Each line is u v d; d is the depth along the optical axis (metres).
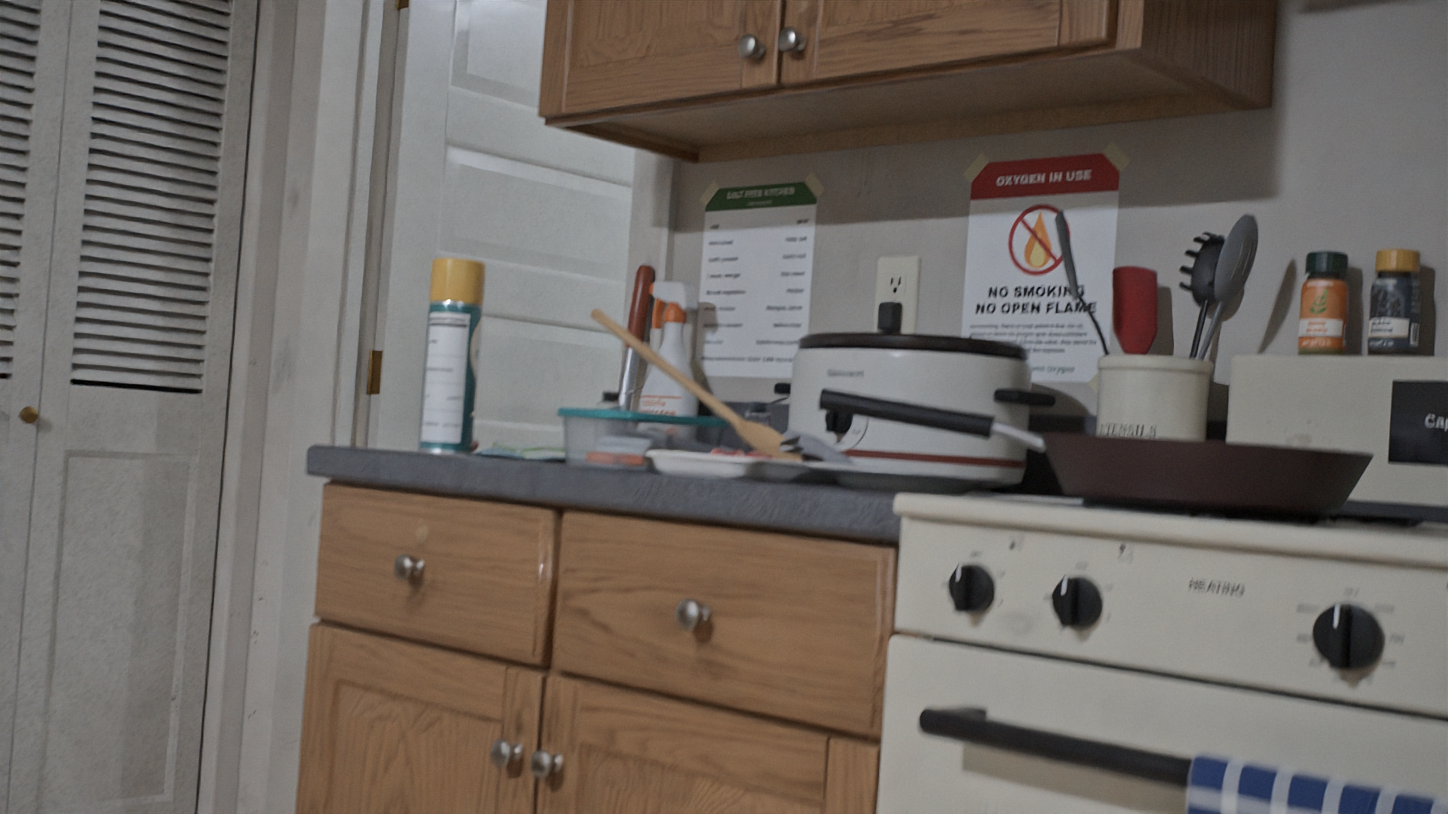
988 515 1.274
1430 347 1.703
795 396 1.924
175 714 3.163
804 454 1.752
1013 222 2.064
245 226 3.231
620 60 2.122
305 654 3.171
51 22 2.938
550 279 3.556
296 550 3.149
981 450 1.801
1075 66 1.817
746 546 1.505
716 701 1.525
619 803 1.597
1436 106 1.716
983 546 1.291
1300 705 1.101
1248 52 1.793
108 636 3.065
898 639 1.332
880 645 1.397
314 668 1.966
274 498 3.155
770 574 1.483
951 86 1.953
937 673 1.304
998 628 1.277
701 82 2.009
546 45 2.215
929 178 2.159
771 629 1.477
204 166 3.170
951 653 1.296
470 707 1.761
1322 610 1.103
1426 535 1.228
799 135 2.310
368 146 3.227
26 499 2.933
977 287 2.094
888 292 2.185
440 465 1.800
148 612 3.122
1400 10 1.748
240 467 3.197
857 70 1.841
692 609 1.511
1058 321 2.009
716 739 1.514
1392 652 1.070
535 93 3.510
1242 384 1.763
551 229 3.556
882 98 2.043
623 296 3.723
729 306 2.389
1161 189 1.927
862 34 1.839
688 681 1.543
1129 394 1.766
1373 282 1.694
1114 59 1.775
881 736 1.393
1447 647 1.047
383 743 1.865
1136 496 1.242
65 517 2.997
